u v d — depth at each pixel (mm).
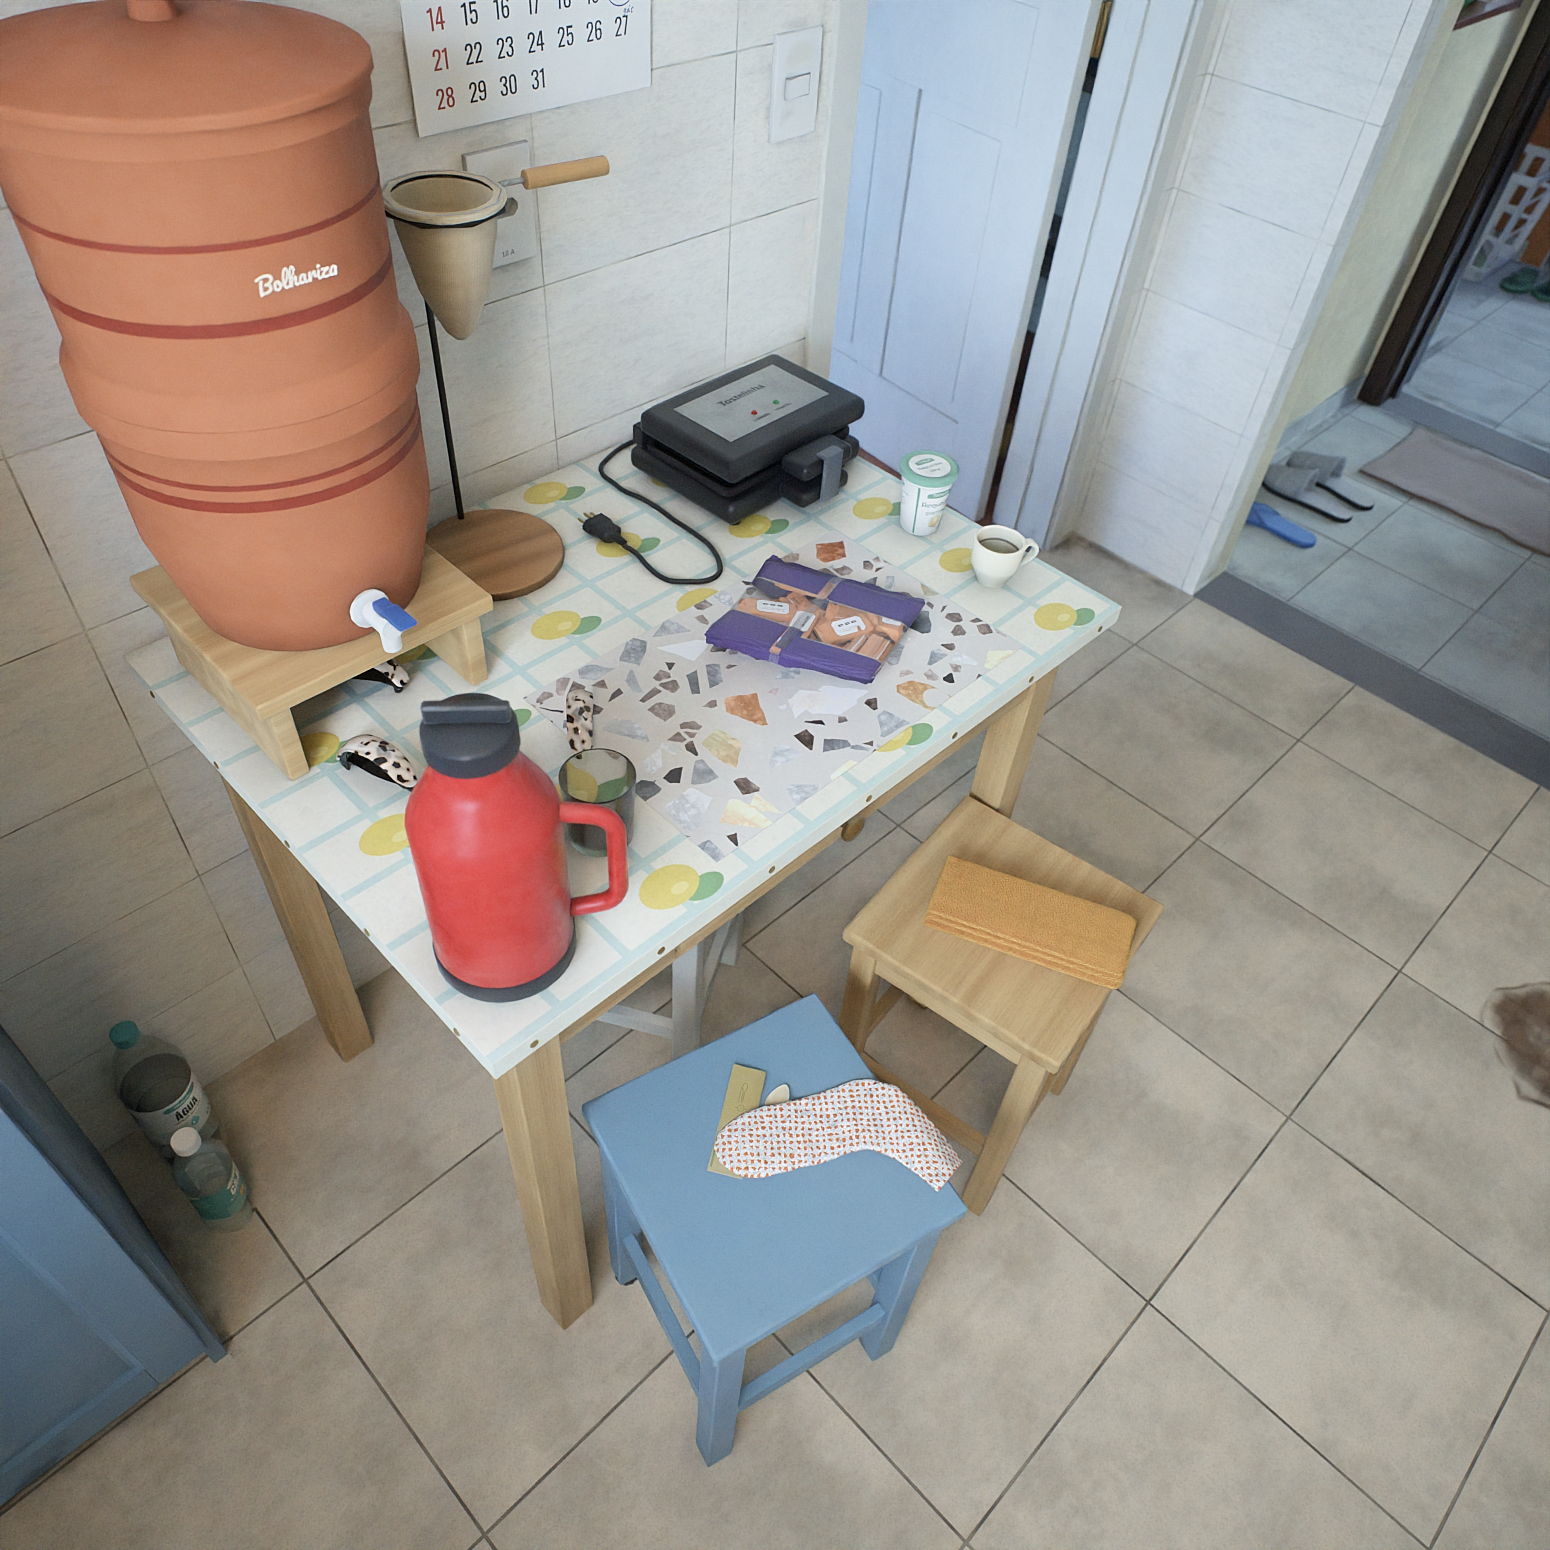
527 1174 1205
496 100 1188
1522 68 2801
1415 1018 1942
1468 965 2026
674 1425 1449
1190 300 2380
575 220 1345
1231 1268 1631
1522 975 2018
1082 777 2281
